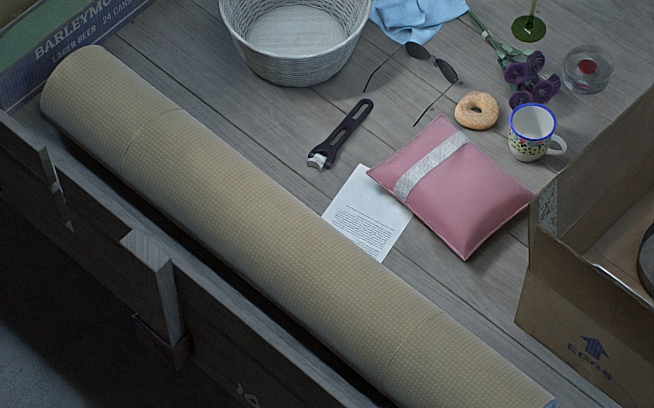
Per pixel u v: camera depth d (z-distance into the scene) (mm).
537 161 2827
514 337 2619
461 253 2666
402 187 2713
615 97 2910
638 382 2445
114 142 2670
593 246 2714
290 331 2623
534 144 2753
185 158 2616
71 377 3453
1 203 3716
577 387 2569
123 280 2705
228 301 2370
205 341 2584
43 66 2860
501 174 2716
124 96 2689
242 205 2564
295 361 2312
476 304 2655
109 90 2696
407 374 2415
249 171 2617
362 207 2766
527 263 2702
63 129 2756
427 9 2977
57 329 3522
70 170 2507
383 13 2998
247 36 2985
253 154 2832
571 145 2848
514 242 2727
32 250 3641
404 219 2752
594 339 2456
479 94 2880
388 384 2444
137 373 3459
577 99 2911
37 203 2762
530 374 2581
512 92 2917
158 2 3037
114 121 2671
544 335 2578
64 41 2864
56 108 2734
